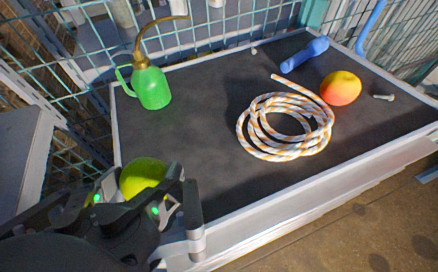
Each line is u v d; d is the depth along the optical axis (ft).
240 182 1.065
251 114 1.275
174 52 1.999
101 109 2.173
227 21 2.243
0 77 1.352
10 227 0.379
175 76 1.723
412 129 1.192
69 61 1.573
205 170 1.126
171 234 0.356
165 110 1.463
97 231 0.351
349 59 1.683
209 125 1.337
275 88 1.522
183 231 0.361
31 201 1.131
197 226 0.337
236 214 0.932
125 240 0.324
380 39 5.202
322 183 1.132
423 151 1.208
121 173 0.614
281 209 1.060
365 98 1.383
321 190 1.107
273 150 1.115
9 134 1.372
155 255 0.337
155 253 0.336
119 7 8.900
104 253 0.250
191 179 0.496
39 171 1.270
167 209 0.490
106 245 0.318
